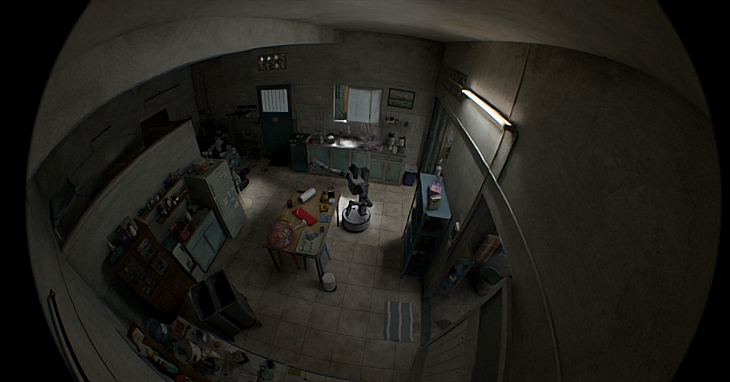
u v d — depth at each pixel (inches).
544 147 35.53
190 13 18.95
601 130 19.34
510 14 21.57
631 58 7.57
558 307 24.73
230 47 40.02
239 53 143.42
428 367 66.32
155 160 74.98
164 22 16.10
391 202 181.55
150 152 70.15
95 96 8.84
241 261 122.37
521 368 27.17
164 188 80.72
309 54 147.03
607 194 18.71
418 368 76.60
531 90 38.77
